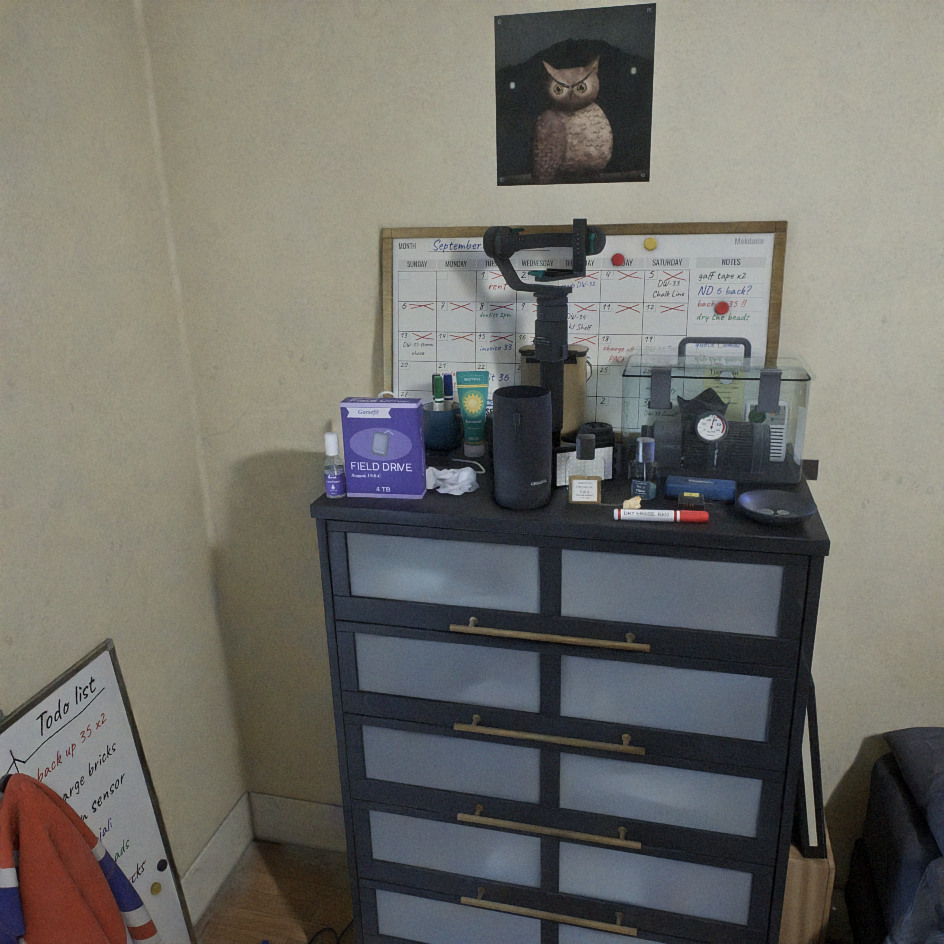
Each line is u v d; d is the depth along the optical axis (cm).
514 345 165.9
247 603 208.7
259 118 168.8
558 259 161.1
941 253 146.1
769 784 131.6
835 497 164.1
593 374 162.9
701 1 143.1
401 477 135.9
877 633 170.7
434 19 154.7
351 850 159.1
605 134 153.4
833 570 168.8
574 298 161.5
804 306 154.5
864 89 141.3
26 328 144.0
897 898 146.6
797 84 143.5
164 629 188.3
